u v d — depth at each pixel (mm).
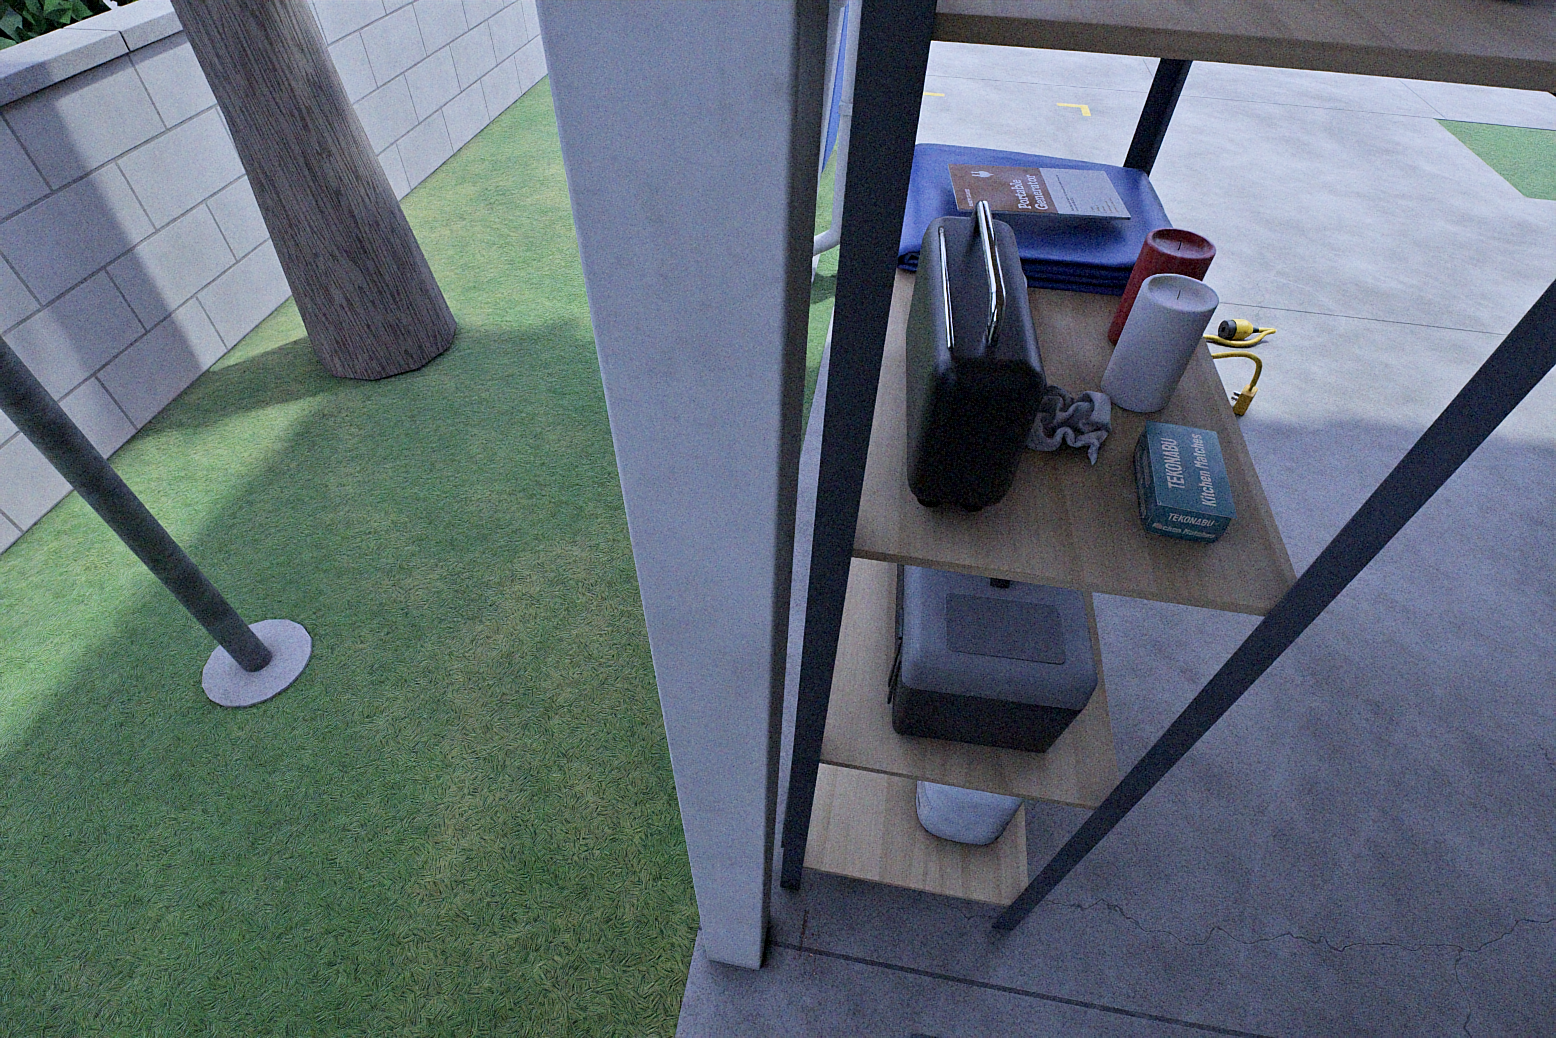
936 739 935
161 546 1296
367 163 1994
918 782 1280
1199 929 1260
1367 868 1328
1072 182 994
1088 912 1278
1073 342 827
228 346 2364
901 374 783
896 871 1208
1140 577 602
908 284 906
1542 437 2148
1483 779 1441
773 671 528
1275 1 366
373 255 2070
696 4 235
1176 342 683
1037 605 853
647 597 483
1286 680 1591
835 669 1002
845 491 570
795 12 233
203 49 1696
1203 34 327
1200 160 3476
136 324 2050
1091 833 927
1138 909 1281
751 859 819
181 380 2215
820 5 275
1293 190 3270
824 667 756
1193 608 1718
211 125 2186
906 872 1207
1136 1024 1166
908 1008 1180
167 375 2167
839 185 2473
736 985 1200
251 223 2381
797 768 940
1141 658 1626
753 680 536
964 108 3890
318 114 1841
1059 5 351
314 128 1842
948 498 624
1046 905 1285
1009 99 3993
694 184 279
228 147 2255
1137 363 712
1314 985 1203
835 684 987
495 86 3688
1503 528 1899
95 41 1816
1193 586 597
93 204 1887
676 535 432
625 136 270
